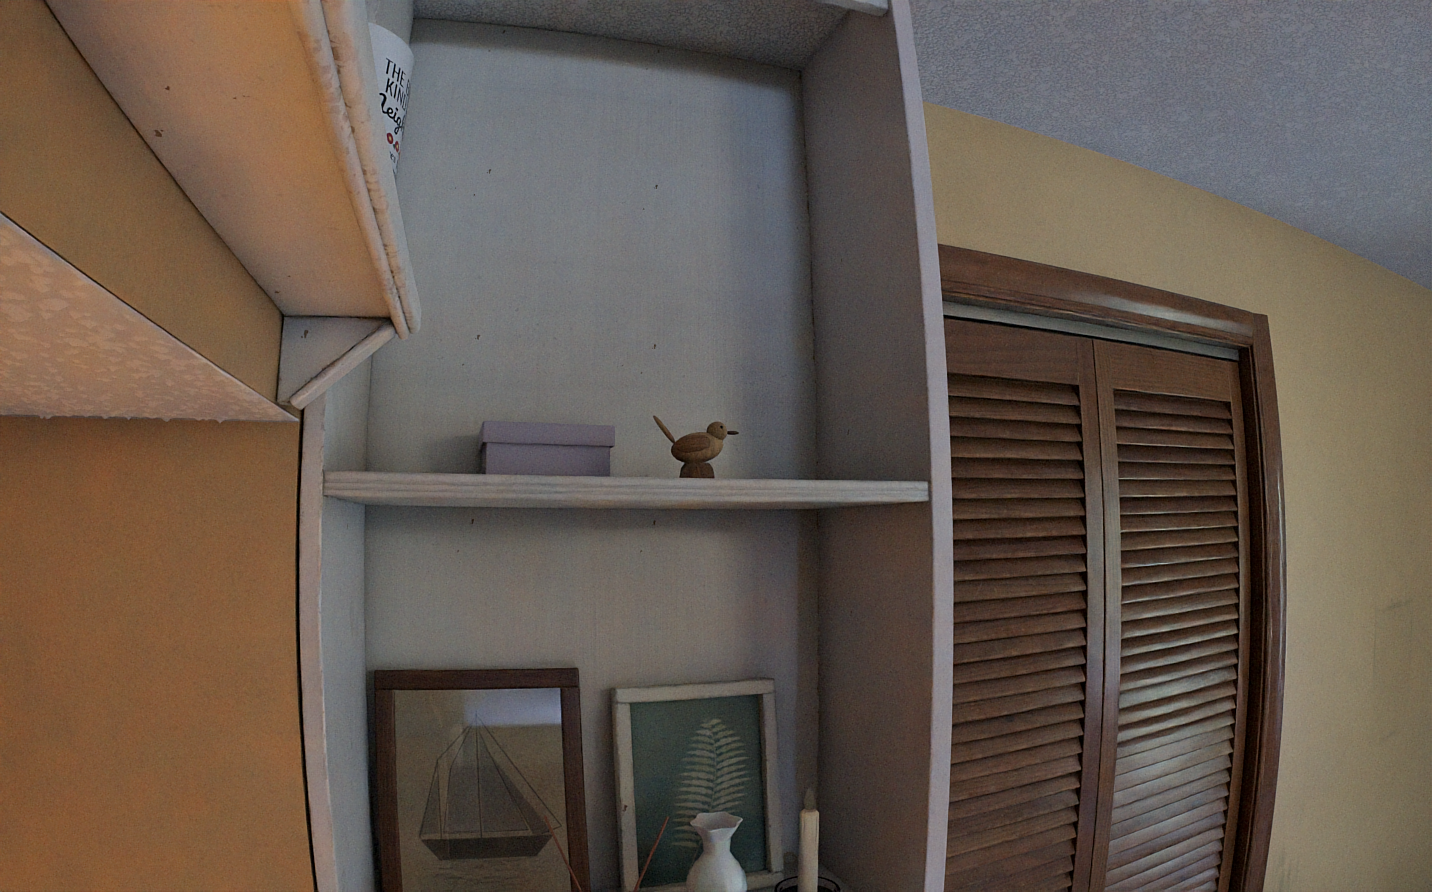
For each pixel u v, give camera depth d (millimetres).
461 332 861
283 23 191
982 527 1096
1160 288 1233
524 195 899
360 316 512
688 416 933
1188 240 1279
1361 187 1186
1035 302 1118
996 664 1084
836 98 929
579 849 783
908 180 768
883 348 822
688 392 936
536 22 914
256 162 276
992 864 1054
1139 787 1160
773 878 838
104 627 499
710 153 979
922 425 745
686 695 866
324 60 201
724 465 940
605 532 888
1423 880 1496
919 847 701
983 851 1050
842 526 906
